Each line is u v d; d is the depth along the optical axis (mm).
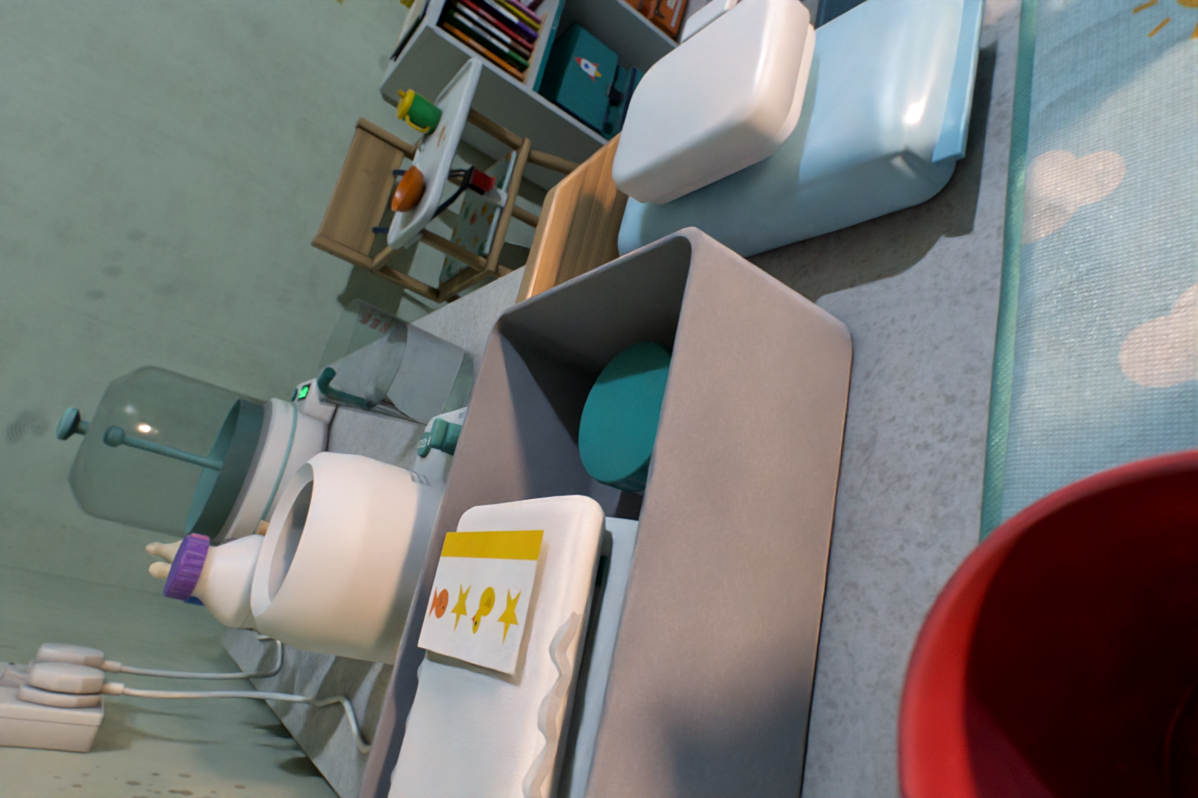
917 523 251
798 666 255
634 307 332
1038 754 121
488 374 379
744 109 286
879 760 233
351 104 1996
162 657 975
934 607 105
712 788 226
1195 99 194
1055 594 113
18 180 1553
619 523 274
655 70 362
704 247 253
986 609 108
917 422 265
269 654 853
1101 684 133
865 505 271
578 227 438
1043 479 191
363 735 560
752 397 258
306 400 984
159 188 1705
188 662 984
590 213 444
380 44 2064
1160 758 149
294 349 1843
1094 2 229
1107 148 209
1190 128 192
